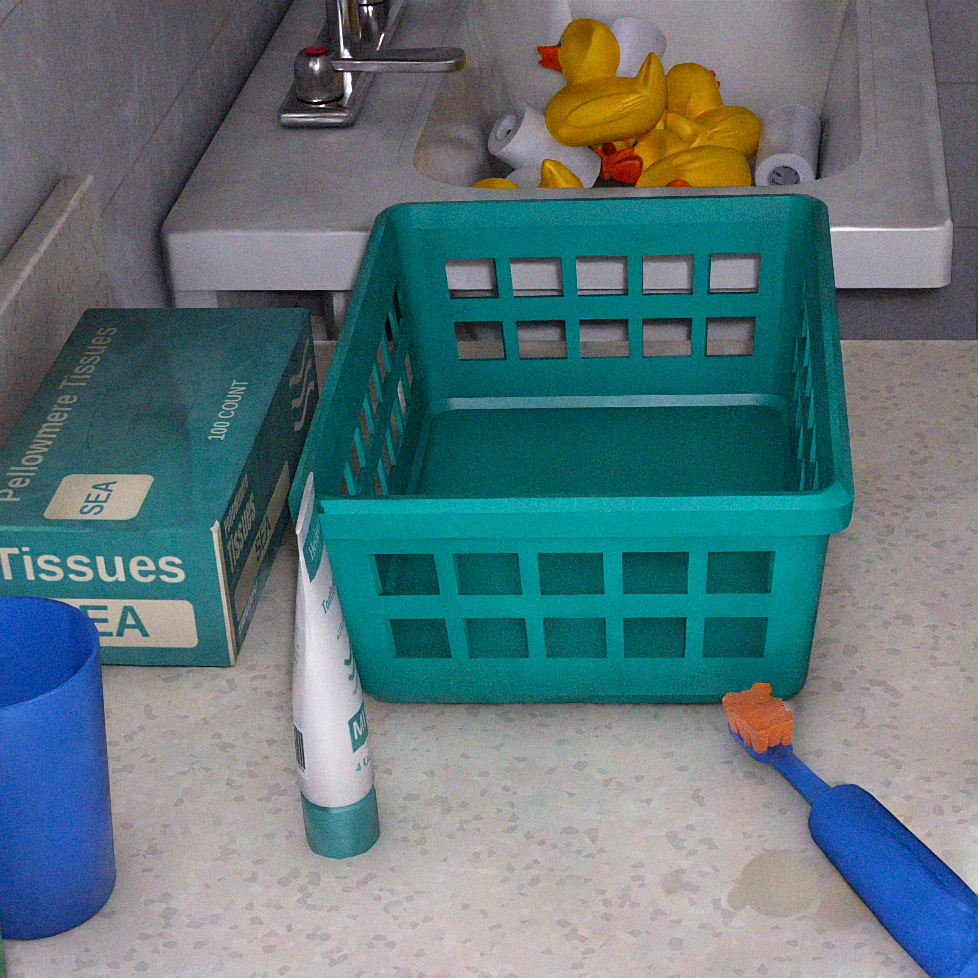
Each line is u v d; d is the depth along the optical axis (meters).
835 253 1.405
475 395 1.218
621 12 1.874
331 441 0.991
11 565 1.017
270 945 0.872
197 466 1.044
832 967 0.843
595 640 1.028
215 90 1.603
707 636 1.026
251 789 0.955
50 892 0.869
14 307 1.145
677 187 1.461
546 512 0.921
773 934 0.860
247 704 1.006
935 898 0.824
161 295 1.474
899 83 1.590
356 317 1.073
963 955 0.802
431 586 1.074
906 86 1.585
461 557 1.094
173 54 1.497
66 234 1.224
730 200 1.166
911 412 1.194
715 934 0.862
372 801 0.912
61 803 0.852
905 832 0.861
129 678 1.029
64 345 1.159
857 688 0.990
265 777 0.961
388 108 1.607
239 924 0.883
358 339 1.068
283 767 0.966
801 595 0.945
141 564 1.009
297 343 1.152
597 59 1.691
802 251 1.164
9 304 1.138
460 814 0.932
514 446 1.183
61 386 1.120
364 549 0.947
